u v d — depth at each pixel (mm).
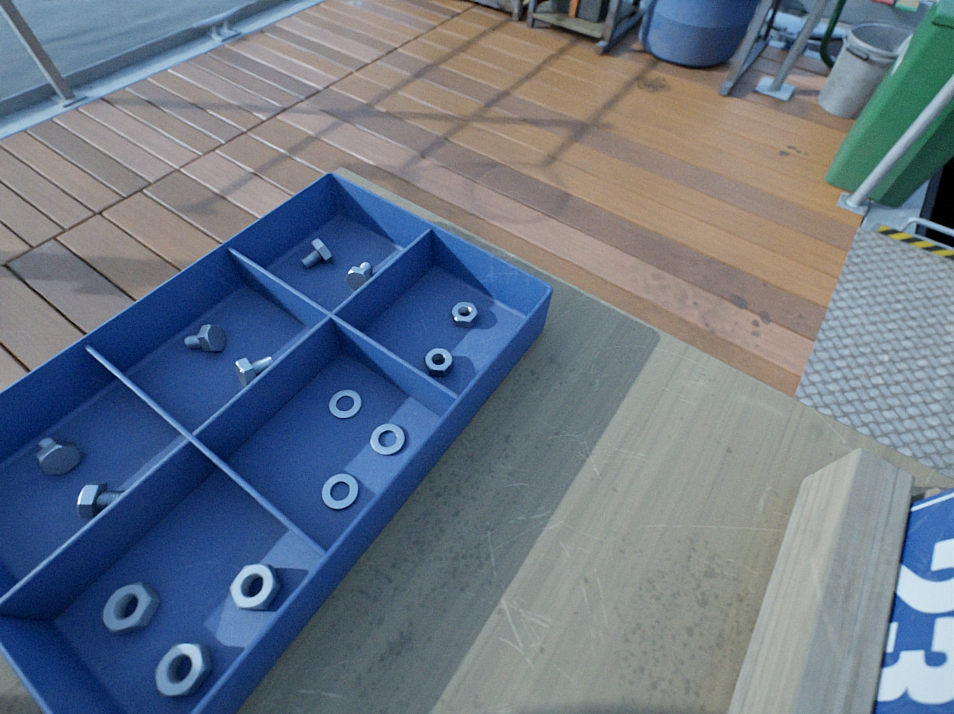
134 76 2063
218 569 246
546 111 1988
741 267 1499
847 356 1307
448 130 1889
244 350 323
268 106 1958
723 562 257
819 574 214
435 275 366
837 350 1317
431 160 1780
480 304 350
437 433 253
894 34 1935
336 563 224
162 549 251
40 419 279
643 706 221
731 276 1477
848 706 183
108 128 1865
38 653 203
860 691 186
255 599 230
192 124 1874
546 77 2149
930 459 1141
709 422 305
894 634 196
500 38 2357
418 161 1770
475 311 336
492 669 228
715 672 229
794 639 204
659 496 277
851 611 201
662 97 2074
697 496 278
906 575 208
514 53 2271
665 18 2118
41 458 259
